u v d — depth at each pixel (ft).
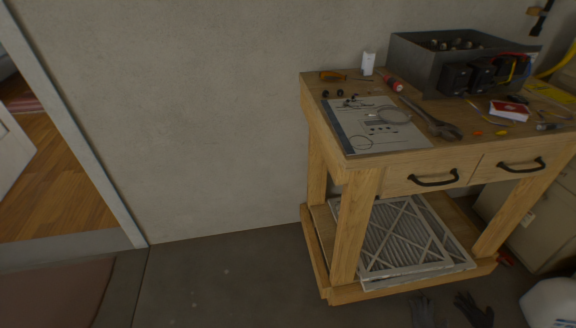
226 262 4.546
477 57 2.505
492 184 4.874
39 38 2.653
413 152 2.118
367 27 3.181
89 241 4.836
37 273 4.374
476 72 2.508
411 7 3.135
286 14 2.934
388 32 3.264
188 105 3.358
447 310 3.965
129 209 4.214
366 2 3.011
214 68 3.142
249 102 3.486
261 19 2.918
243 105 3.496
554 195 3.874
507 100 2.777
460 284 4.261
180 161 3.844
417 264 3.724
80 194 5.740
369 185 2.507
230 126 3.649
